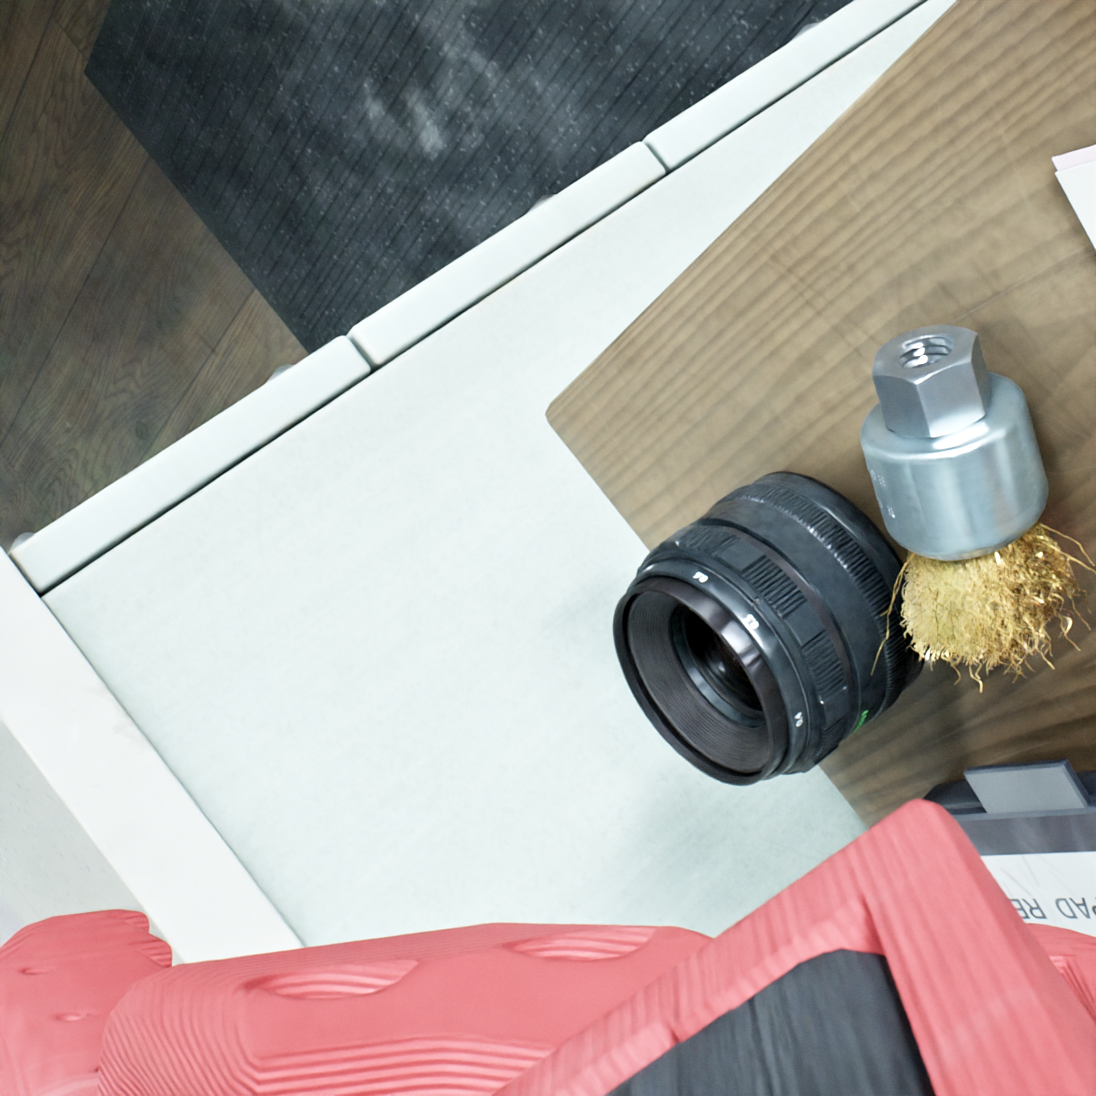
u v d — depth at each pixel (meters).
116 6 2.299
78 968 0.129
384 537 0.797
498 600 0.805
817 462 0.569
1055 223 0.475
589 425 0.631
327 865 0.738
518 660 0.798
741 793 0.813
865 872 0.054
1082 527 0.514
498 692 0.790
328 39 2.065
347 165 2.143
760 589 0.533
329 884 0.735
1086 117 0.455
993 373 0.506
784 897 0.056
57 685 0.718
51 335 2.806
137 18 2.282
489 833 0.766
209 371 2.557
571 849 0.776
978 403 0.487
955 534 0.488
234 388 2.535
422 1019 0.076
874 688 0.547
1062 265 0.479
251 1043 0.073
